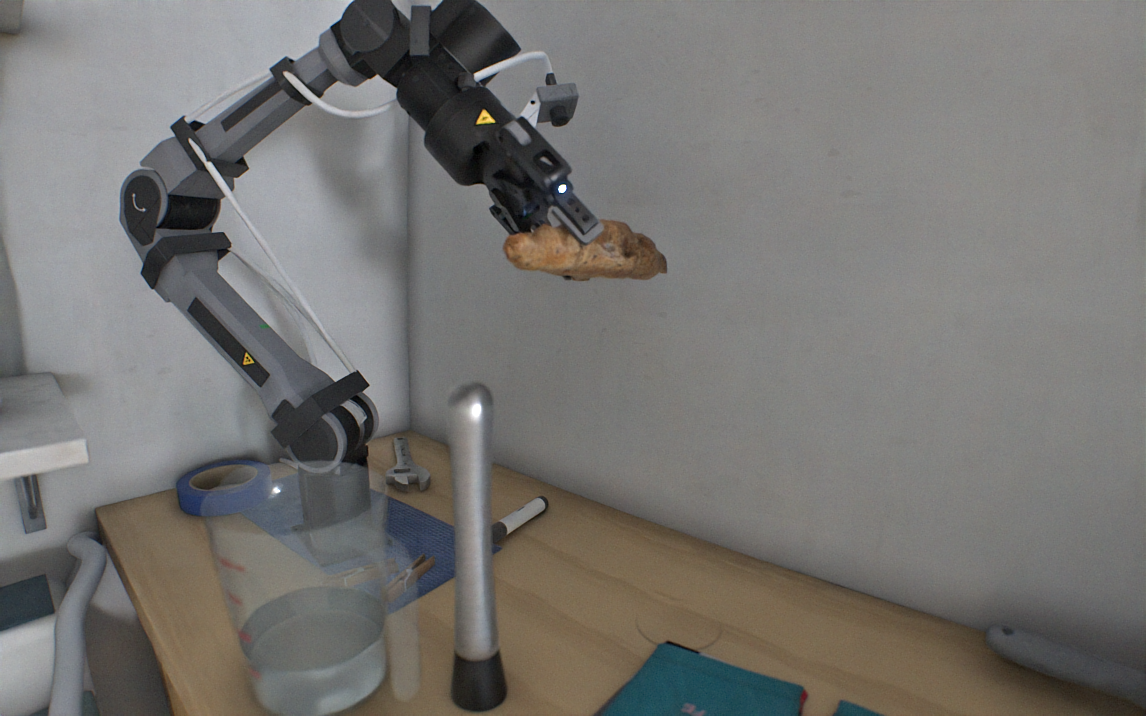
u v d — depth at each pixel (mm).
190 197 511
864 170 468
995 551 433
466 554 347
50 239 529
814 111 487
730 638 448
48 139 514
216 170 488
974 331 429
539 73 683
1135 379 360
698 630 459
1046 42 367
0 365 510
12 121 489
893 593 492
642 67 592
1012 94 386
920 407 463
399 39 452
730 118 539
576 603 495
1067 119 366
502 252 760
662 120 586
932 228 440
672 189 590
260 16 658
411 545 575
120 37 546
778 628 460
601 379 681
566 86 487
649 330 631
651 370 635
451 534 603
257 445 749
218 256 573
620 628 461
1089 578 389
